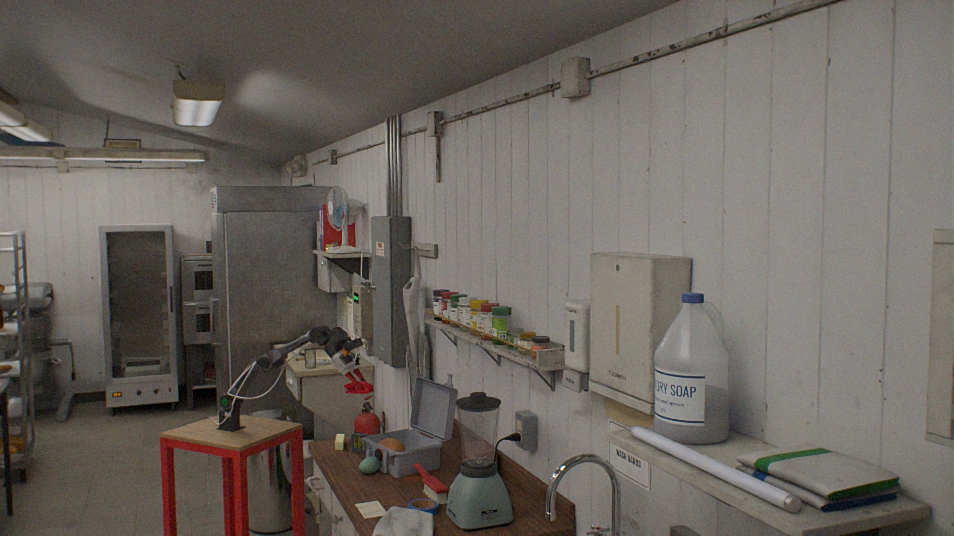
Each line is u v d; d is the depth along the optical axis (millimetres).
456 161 3243
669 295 1787
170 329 7192
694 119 1782
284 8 2549
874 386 1351
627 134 2041
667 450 1516
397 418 4241
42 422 6952
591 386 2036
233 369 5422
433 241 3560
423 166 3658
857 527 1200
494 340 2702
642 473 2024
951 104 1201
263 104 4548
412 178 3828
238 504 3122
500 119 2805
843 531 1190
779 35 1529
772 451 1395
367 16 2445
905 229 1283
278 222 5463
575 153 2303
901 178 1287
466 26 2335
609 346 1945
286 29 2801
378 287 4070
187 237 7899
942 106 1215
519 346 2473
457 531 2353
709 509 1782
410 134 3794
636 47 1989
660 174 1912
